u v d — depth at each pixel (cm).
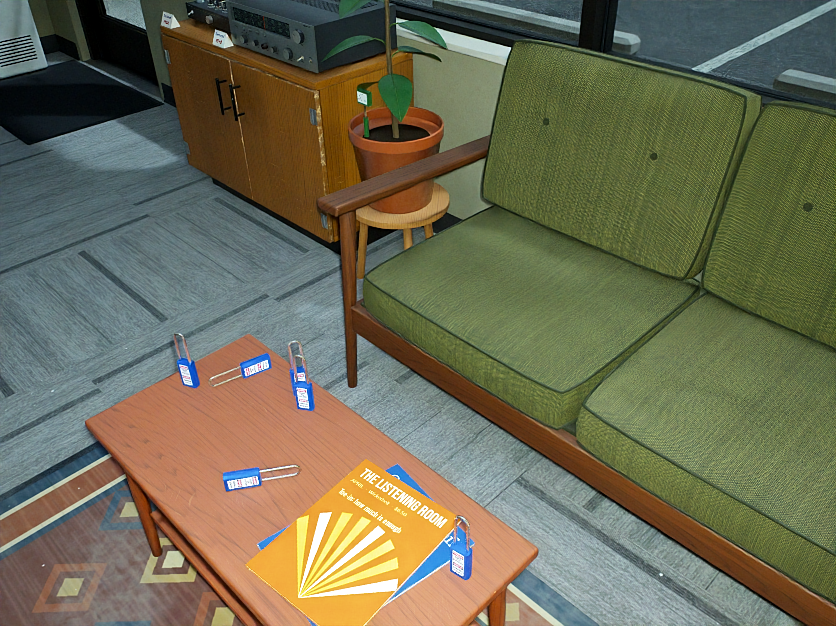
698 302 171.7
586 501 176.6
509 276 179.9
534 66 183.2
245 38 242.8
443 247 190.4
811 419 138.5
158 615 154.2
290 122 239.7
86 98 400.5
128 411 143.8
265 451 134.7
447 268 181.6
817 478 127.1
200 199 304.7
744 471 128.7
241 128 263.8
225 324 235.6
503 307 169.2
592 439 146.1
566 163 182.6
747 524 126.8
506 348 158.6
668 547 165.9
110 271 261.9
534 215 193.2
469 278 178.0
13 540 169.9
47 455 191.7
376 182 182.4
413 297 174.0
